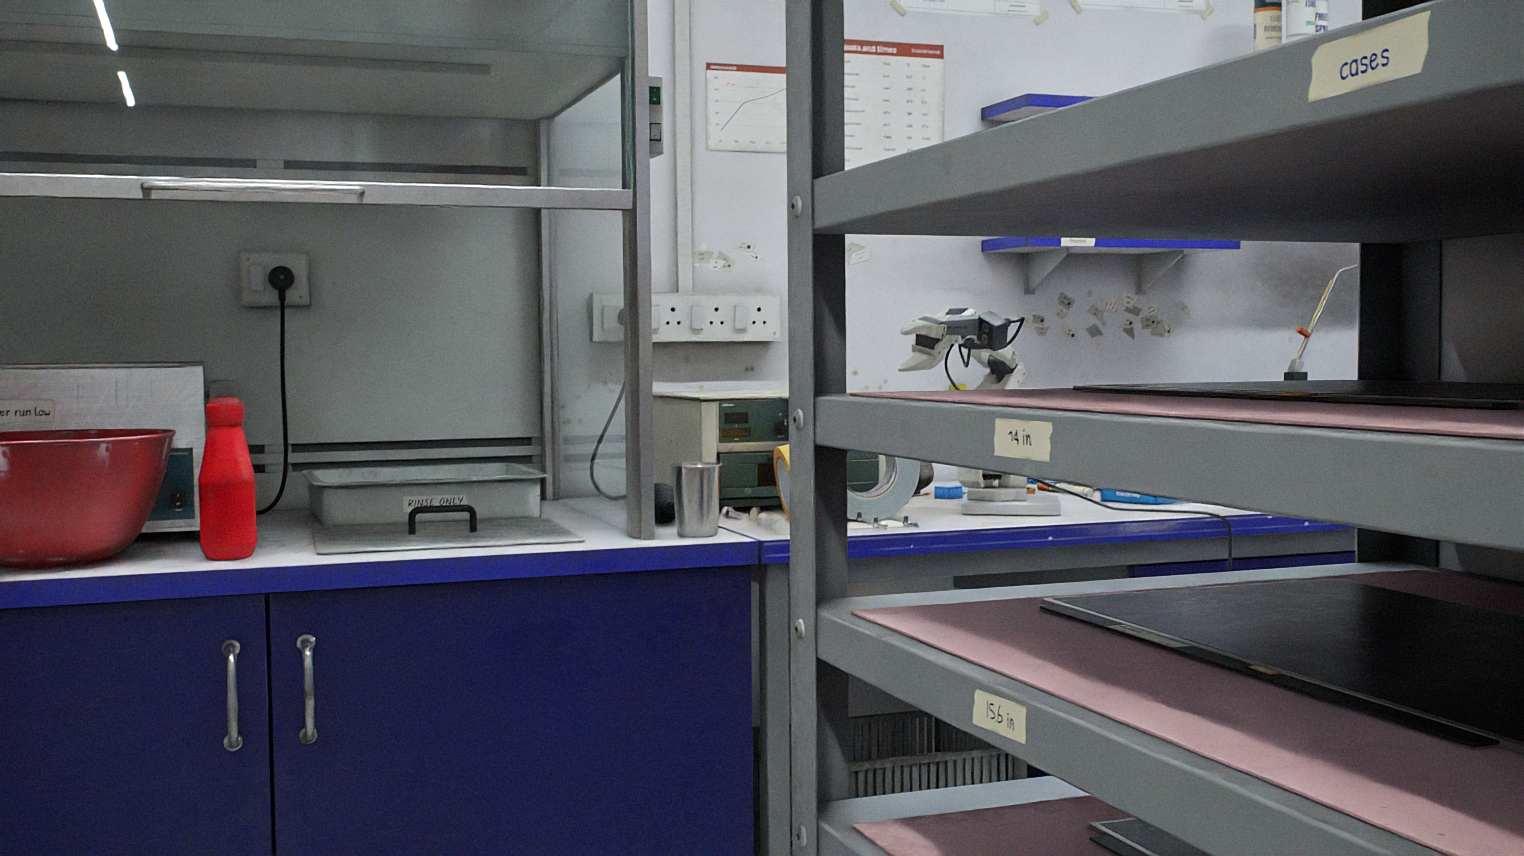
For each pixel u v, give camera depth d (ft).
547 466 8.263
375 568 5.964
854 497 7.084
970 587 8.869
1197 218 2.640
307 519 7.473
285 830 5.965
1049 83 9.368
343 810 6.035
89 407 6.540
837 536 2.963
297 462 7.910
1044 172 2.022
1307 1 9.155
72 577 5.607
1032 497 7.593
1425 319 3.320
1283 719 1.947
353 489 7.094
